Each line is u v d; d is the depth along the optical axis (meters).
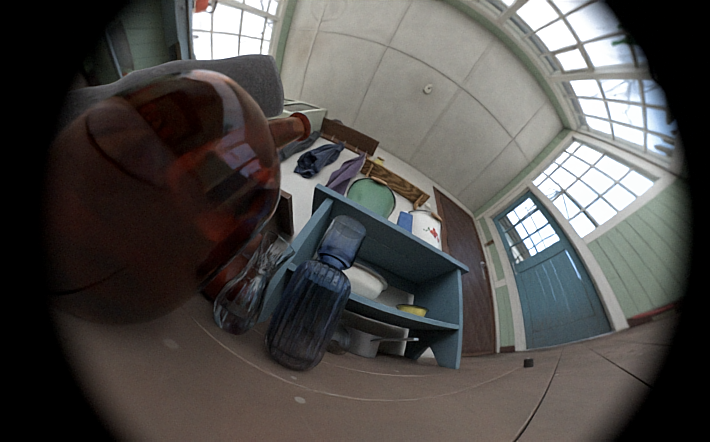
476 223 2.011
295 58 1.029
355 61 1.054
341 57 1.024
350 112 1.648
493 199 1.800
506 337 0.763
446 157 1.731
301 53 0.971
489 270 1.382
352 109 1.607
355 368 0.200
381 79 1.198
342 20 0.586
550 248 0.726
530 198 1.132
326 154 1.062
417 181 1.758
